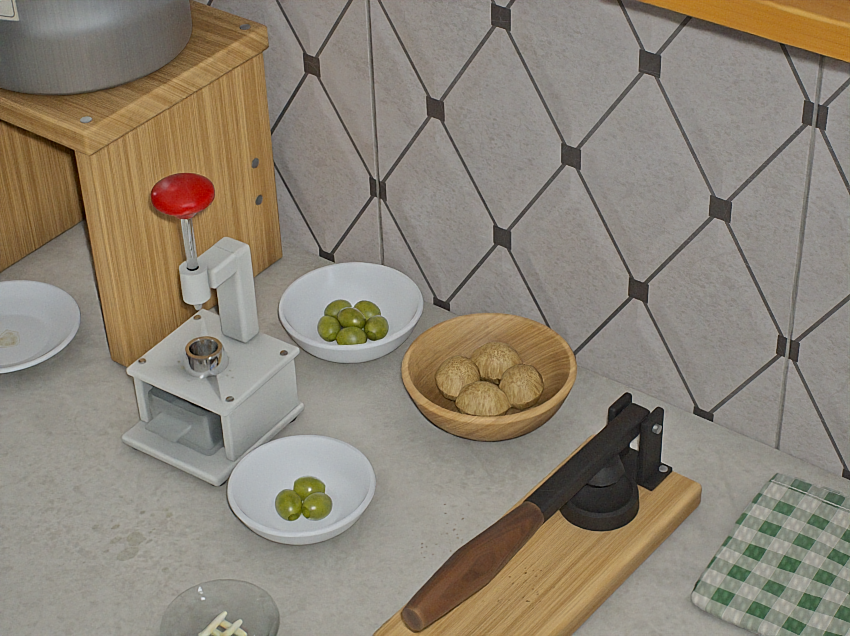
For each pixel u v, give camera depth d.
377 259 1.400
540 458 1.231
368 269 1.366
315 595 1.132
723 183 1.144
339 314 1.331
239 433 1.213
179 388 1.208
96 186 1.230
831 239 1.113
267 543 1.172
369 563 1.154
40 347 1.342
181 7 1.266
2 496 1.218
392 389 1.298
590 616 1.110
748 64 1.085
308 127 1.370
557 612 1.086
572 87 1.183
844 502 1.177
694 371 1.246
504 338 1.295
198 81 1.274
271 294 1.399
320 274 1.362
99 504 1.208
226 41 1.297
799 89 1.071
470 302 1.357
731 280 1.182
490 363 1.260
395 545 1.167
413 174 1.323
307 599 1.130
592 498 1.164
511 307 1.331
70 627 1.117
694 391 1.256
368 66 1.294
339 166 1.371
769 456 1.225
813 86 1.064
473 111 1.251
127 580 1.149
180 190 1.133
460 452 1.239
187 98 1.274
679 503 1.162
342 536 1.175
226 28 1.313
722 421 1.254
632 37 1.130
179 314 1.354
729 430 1.249
